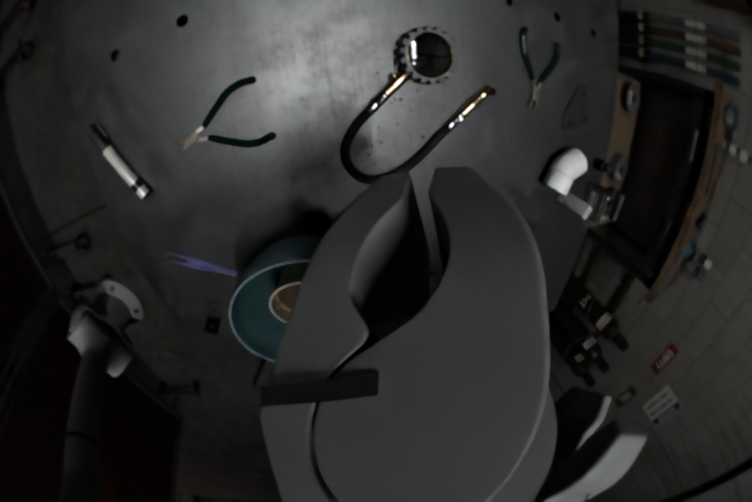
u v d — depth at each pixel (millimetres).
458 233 72
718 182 528
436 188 94
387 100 289
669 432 838
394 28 237
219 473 4059
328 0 205
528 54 270
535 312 51
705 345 706
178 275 359
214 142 271
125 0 123
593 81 298
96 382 198
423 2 220
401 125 311
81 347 223
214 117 254
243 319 315
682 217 720
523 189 402
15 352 411
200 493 6564
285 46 229
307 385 55
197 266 351
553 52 268
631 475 1064
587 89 307
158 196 285
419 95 292
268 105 264
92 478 95
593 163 395
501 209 75
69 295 985
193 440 2722
